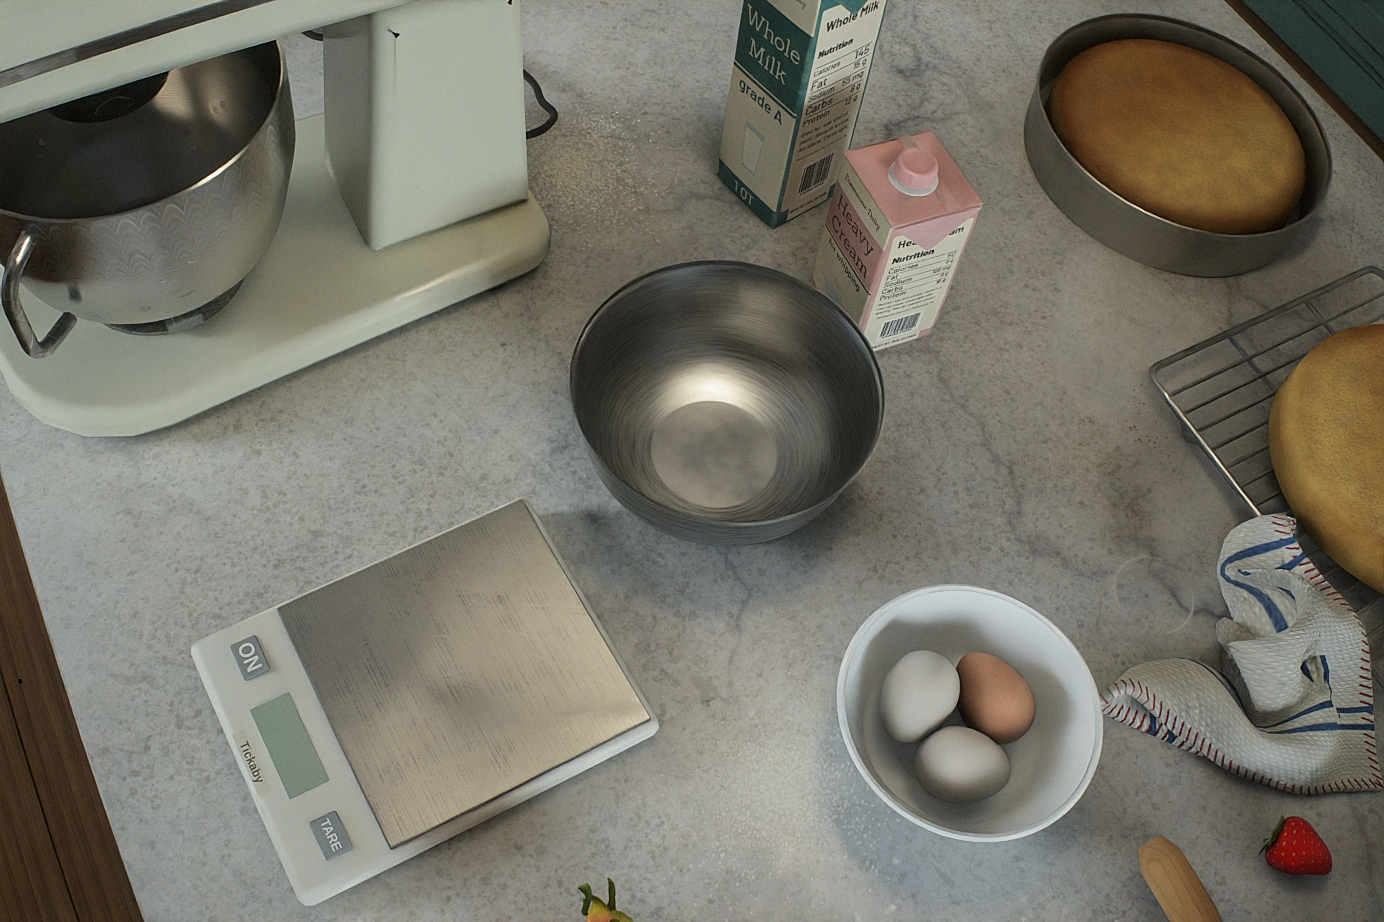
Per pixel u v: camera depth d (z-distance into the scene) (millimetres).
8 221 704
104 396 836
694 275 872
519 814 757
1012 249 1009
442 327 929
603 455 856
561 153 1022
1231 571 843
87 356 851
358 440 876
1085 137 1017
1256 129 1040
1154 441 927
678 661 814
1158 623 852
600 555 847
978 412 927
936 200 841
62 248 717
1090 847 771
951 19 1145
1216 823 784
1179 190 995
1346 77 2502
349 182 906
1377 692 838
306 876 709
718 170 1026
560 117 1043
